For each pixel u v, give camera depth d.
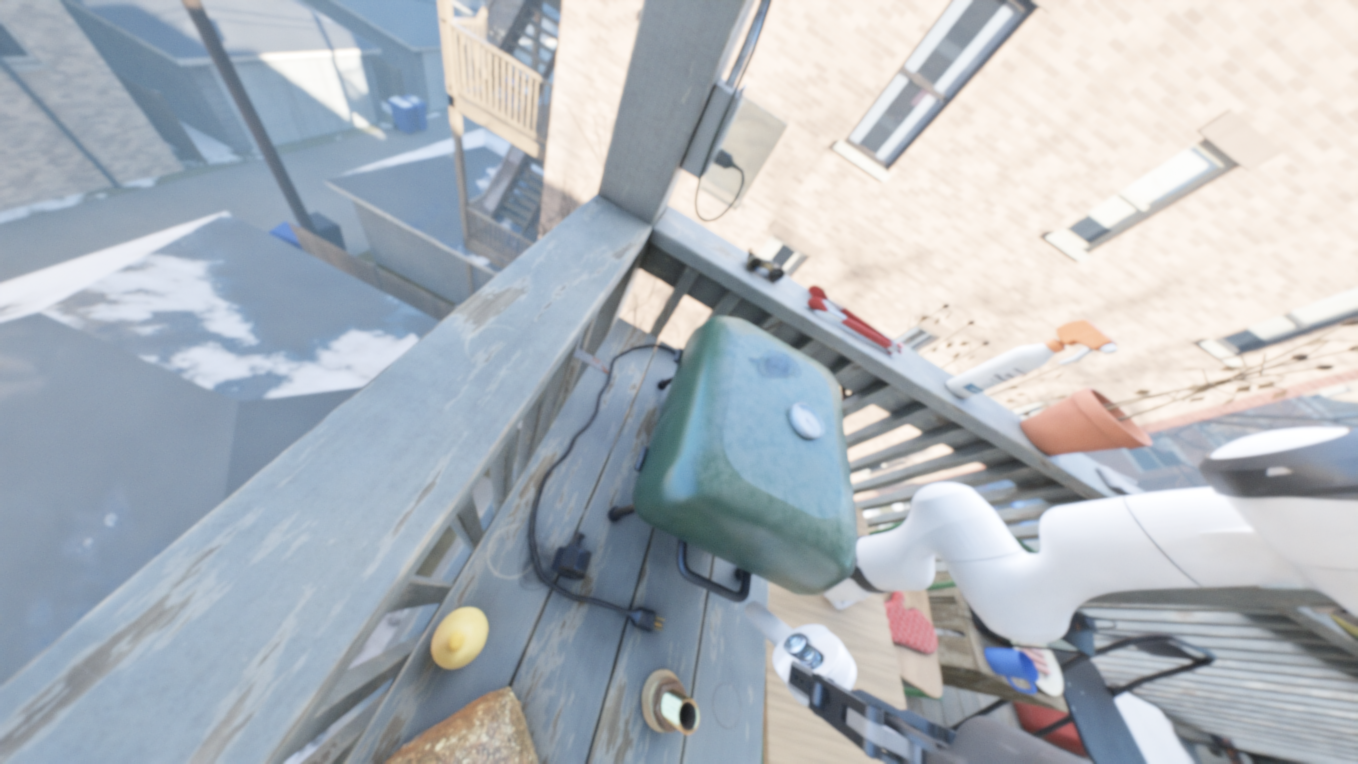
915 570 0.611
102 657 0.177
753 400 0.442
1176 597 1.007
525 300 0.429
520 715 0.358
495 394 0.343
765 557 0.381
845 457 0.459
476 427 0.318
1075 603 0.453
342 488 0.254
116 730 0.168
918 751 0.192
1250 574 0.341
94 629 0.181
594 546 0.514
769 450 0.403
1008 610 0.490
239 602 0.205
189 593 0.200
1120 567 0.405
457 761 0.303
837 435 0.472
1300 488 0.278
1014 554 0.506
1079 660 1.196
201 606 0.199
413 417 0.301
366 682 0.419
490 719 0.334
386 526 0.252
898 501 1.145
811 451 0.431
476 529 0.637
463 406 0.324
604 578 0.496
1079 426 0.723
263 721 0.185
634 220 0.649
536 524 0.500
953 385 0.773
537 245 0.497
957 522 0.545
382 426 0.287
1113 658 1.566
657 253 0.776
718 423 0.398
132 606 0.189
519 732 0.344
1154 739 1.384
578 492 0.550
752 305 0.798
